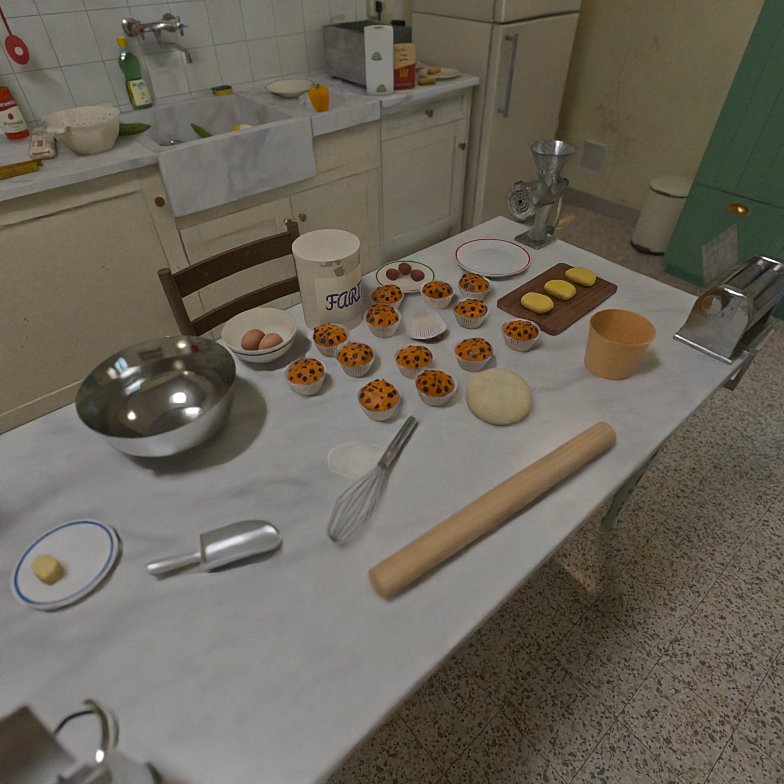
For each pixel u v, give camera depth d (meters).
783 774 1.151
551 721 1.231
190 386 0.906
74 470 0.809
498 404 0.845
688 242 2.538
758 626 1.390
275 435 0.860
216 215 1.902
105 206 1.648
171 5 1.929
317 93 1.957
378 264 2.607
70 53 1.809
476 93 2.500
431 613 0.638
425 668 0.592
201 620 0.634
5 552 0.705
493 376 0.874
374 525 0.731
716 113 2.583
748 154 2.184
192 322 1.189
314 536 0.719
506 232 1.403
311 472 0.802
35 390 1.807
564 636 1.375
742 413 1.982
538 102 2.671
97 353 1.886
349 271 0.983
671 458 1.821
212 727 0.550
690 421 1.953
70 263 1.668
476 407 0.866
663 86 2.707
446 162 2.578
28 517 0.746
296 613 0.640
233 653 0.605
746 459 1.815
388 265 1.249
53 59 1.788
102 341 1.874
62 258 1.645
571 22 2.520
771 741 1.197
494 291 1.183
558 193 1.258
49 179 1.485
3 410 1.771
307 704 0.565
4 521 0.741
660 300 1.150
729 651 1.344
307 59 2.373
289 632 0.623
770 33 1.954
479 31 2.336
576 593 1.462
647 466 1.363
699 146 2.707
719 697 1.265
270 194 2.003
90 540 0.708
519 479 0.734
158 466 0.813
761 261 1.010
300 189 2.079
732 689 1.278
